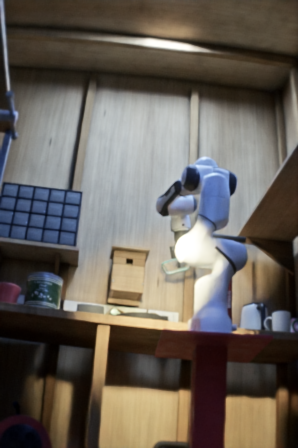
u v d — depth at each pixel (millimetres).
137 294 2554
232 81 3373
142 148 3105
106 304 2673
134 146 3103
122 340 2338
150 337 2264
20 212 2602
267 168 3172
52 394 2403
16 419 2066
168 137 3165
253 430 2493
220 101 3346
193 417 1623
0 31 1841
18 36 2917
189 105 3295
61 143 3043
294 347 2301
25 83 3197
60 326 2212
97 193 2936
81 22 2929
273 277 2867
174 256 2574
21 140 3015
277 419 2461
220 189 1955
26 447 2016
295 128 3086
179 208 2438
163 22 2932
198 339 1669
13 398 2404
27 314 2097
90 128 3115
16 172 2921
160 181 3025
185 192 2284
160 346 1773
